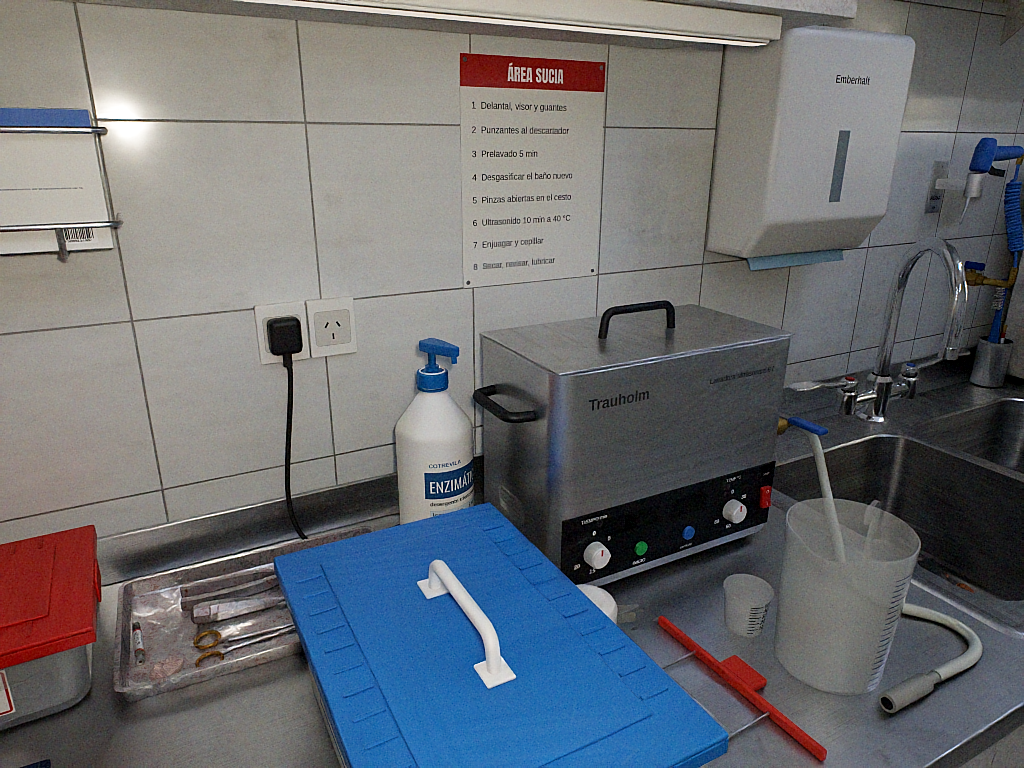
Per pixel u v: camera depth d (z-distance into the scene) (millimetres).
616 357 713
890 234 1291
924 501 1184
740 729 597
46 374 713
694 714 453
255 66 720
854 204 1041
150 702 630
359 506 919
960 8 1201
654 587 795
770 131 936
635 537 774
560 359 706
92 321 718
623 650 509
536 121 885
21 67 632
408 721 443
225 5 644
